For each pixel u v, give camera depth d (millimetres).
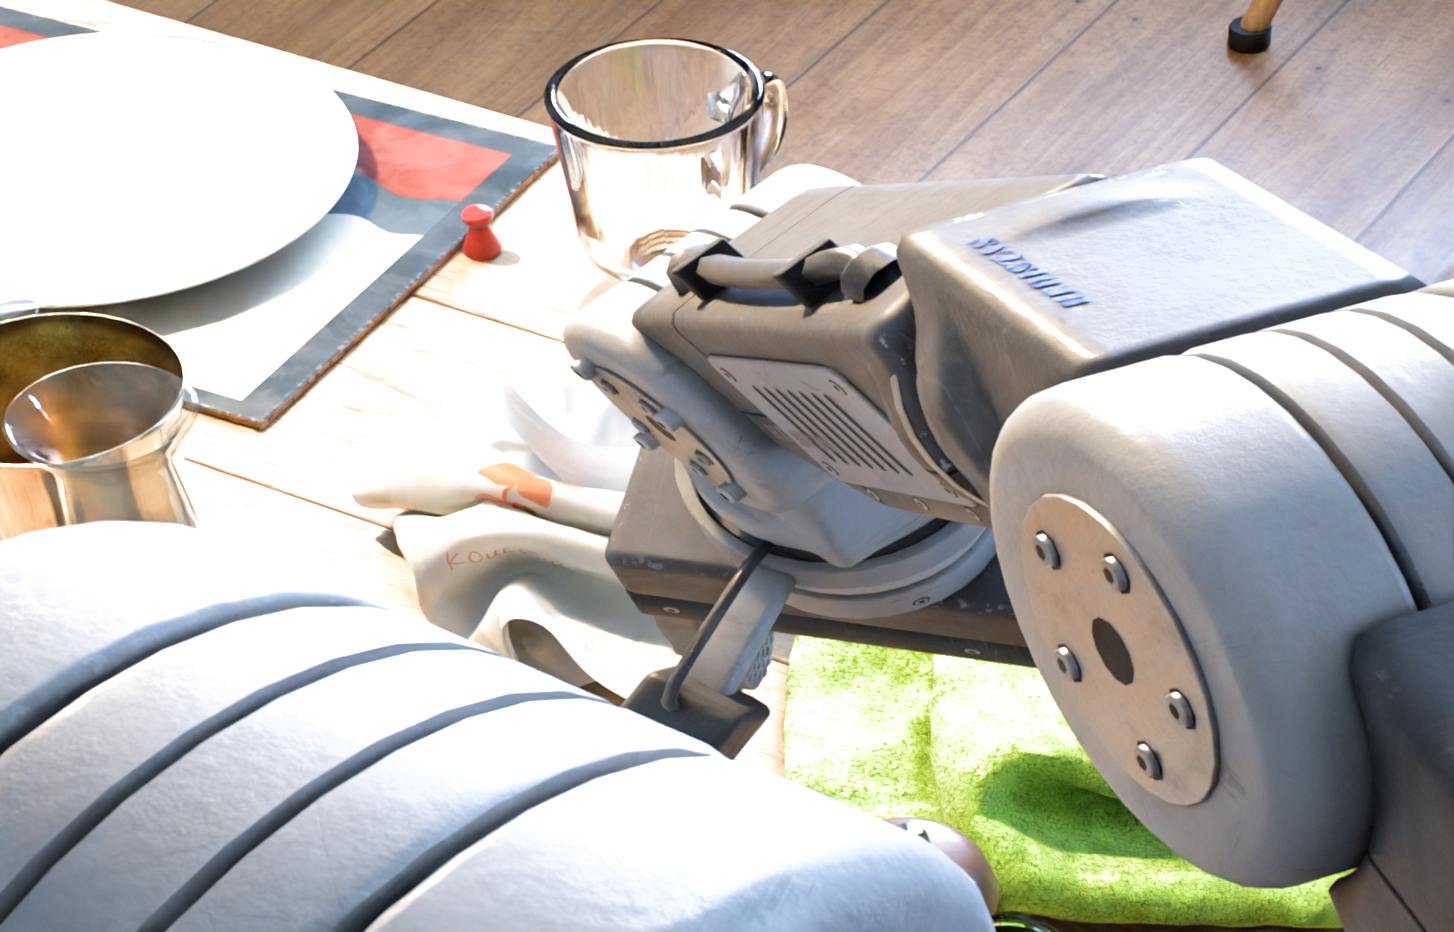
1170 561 474
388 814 277
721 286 682
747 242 710
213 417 1398
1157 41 2754
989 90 2716
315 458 1378
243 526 1351
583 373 744
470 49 2789
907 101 2711
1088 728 533
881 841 288
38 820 279
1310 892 1172
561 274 1455
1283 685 465
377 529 1346
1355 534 468
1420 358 487
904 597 833
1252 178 2620
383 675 295
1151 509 474
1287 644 464
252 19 2833
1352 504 470
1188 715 486
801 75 2742
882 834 290
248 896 271
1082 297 542
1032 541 518
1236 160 2637
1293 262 543
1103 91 2709
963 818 1164
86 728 285
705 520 815
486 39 2798
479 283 1453
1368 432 477
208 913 271
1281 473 472
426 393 1403
